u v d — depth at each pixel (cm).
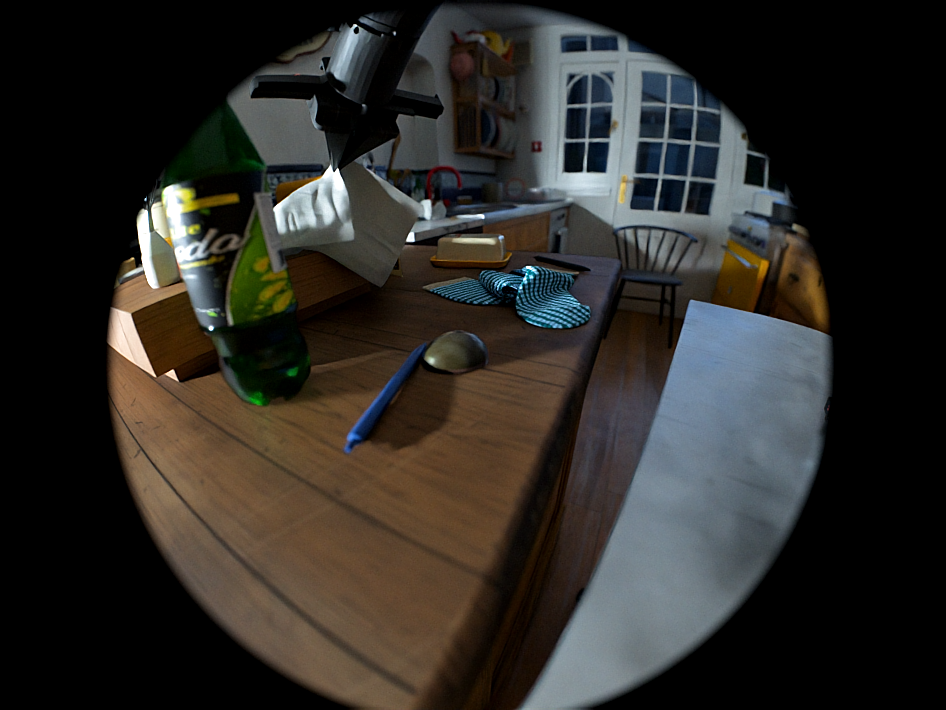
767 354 26.6
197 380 24.8
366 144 26.4
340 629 9.8
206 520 13.3
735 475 15.1
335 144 25.1
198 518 13.3
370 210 32.9
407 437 18.5
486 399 21.6
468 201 211.5
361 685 8.2
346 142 25.2
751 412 19.5
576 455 130.9
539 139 247.7
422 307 38.8
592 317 34.5
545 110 234.1
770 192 176.4
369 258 34.2
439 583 11.4
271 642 9.1
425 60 165.9
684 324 33.0
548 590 84.9
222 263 15.6
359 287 43.6
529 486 15.5
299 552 12.3
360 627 9.9
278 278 18.4
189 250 14.9
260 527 13.3
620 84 203.3
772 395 21.0
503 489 15.2
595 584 11.2
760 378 23.1
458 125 204.9
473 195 248.6
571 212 264.0
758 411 19.6
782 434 17.4
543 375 24.2
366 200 32.4
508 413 20.3
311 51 100.7
